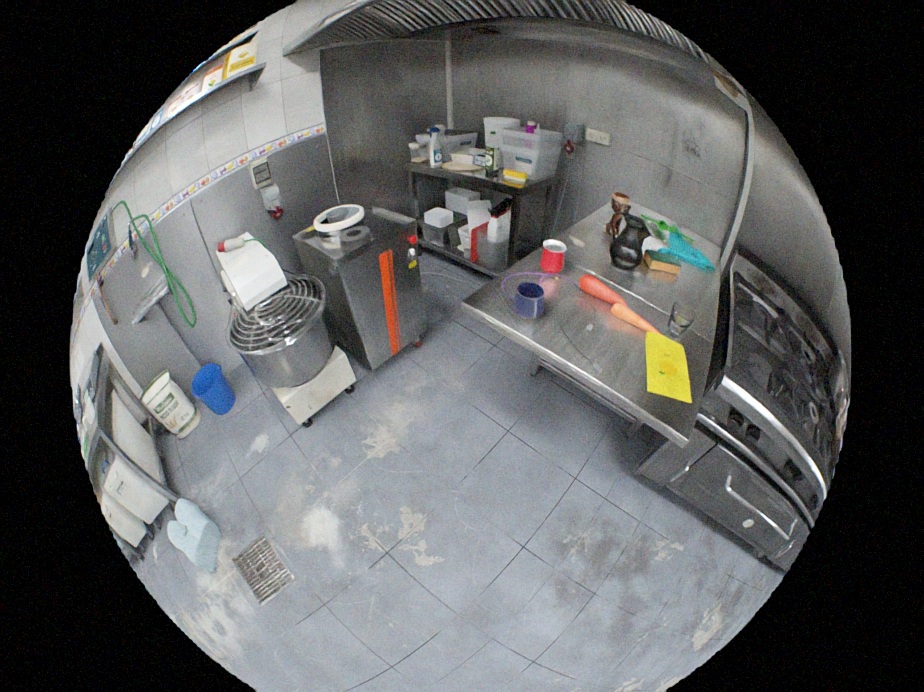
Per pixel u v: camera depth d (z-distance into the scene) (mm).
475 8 801
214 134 892
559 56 1163
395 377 1769
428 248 2706
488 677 731
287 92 1063
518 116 1700
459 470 1406
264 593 927
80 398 430
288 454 1435
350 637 848
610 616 877
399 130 1826
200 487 1231
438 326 2035
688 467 922
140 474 775
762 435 647
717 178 1061
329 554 1114
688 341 795
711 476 879
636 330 825
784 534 491
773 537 612
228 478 1302
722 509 885
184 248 1146
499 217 1965
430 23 1050
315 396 1443
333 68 1141
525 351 1883
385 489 1341
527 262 1046
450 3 774
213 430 1492
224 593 840
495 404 1642
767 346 800
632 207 1505
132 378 1081
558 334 815
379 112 1616
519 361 1832
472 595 1019
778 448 591
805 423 548
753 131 531
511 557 1127
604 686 571
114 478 578
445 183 2470
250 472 1345
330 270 1249
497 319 855
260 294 1100
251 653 602
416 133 1943
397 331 1656
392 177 2048
